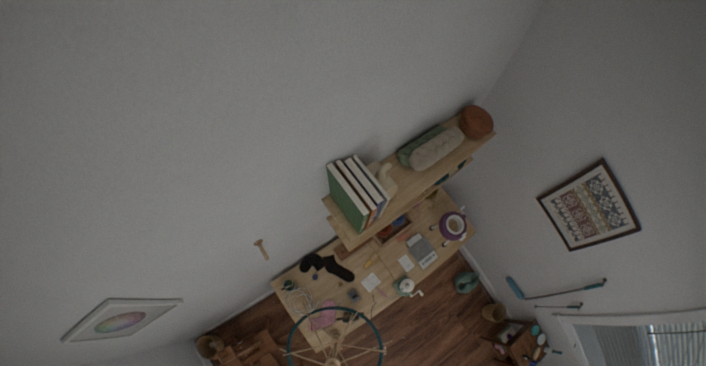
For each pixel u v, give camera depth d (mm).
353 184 716
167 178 380
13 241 169
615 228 696
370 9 329
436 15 411
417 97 707
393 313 2235
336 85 461
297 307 1601
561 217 1038
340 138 656
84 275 377
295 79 387
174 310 1000
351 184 727
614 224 698
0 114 80
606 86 501
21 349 271
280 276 1674
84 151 218
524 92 910
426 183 969
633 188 550
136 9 145
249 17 243
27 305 250
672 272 369
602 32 390
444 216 1590
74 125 183
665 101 270
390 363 2068
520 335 1560
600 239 807
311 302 1611
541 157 1019
